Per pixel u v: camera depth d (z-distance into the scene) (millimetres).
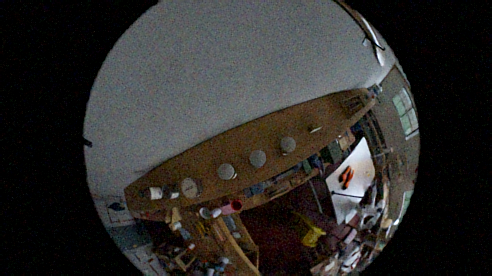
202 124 272
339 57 151
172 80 113
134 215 723
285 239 1285
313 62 180
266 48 129
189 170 331
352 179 887
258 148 342
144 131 156
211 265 432
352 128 1529
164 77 98
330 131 343
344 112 368
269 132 356
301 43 121
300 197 1550
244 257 655
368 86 467
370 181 785
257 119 375
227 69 151
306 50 140
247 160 332
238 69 160
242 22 69
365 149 980
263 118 374
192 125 253
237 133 362
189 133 277
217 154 344
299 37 106
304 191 1577
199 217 803
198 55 100
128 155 160
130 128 113
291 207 1508
